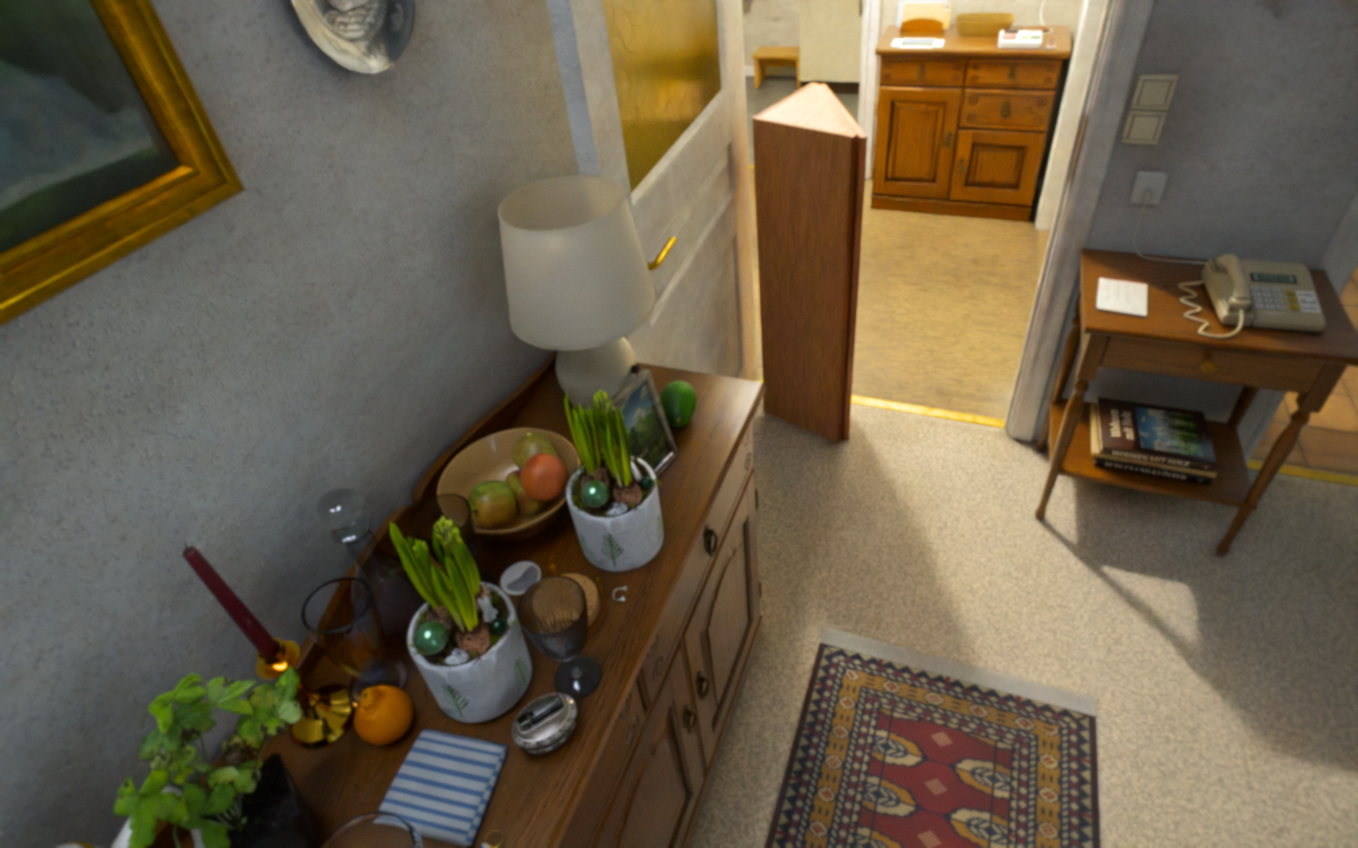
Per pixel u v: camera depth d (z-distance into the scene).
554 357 1.545
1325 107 1.605
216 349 0.857
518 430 1.272
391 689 0.943
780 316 2.344
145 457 0.798
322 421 1.024
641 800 1.201
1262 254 1.836
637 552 1.105
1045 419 2.310
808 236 2.090
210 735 0.932
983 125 3.333
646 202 1.503
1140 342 1.710
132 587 0.808
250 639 0.849
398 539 0.852
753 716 1.807
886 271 3.324
